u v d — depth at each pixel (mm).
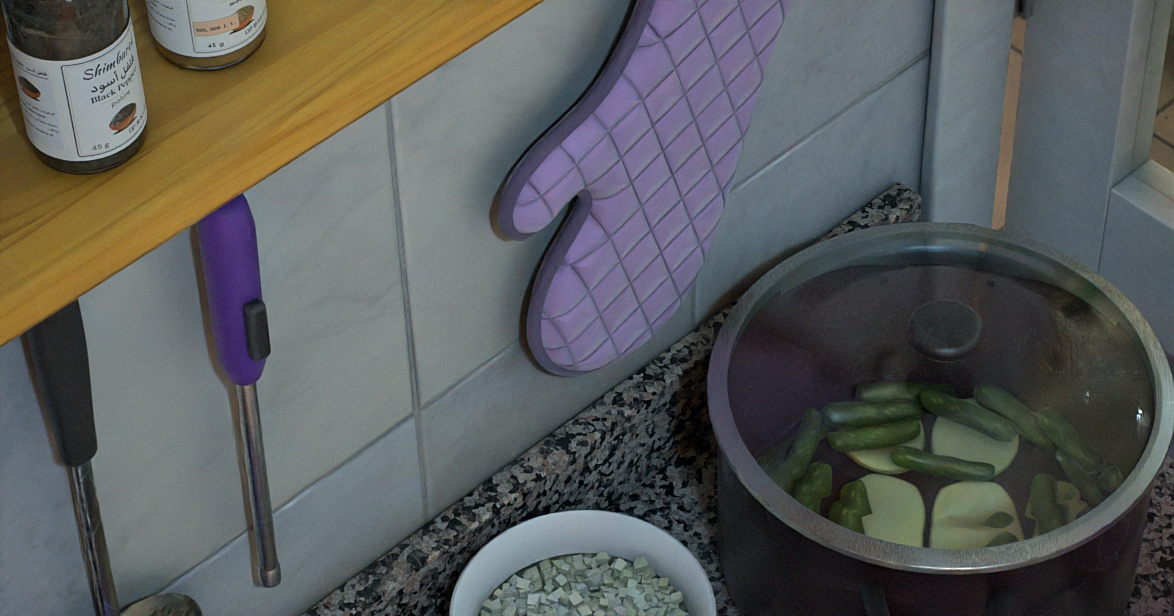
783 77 1679
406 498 1637
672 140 1569
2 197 1107
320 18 1168
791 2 1644
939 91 1788
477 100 1490
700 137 1587
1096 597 1623
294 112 1134
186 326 1424
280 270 1452
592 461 1709
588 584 1671
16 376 1357
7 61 1156
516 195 1513
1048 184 1876
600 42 1538
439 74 1457
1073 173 1852
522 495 1675
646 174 1569
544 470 1682
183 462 1478
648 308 1646
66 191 1108
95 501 1411
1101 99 1796
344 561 1627
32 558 1435
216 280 1372
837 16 1685
